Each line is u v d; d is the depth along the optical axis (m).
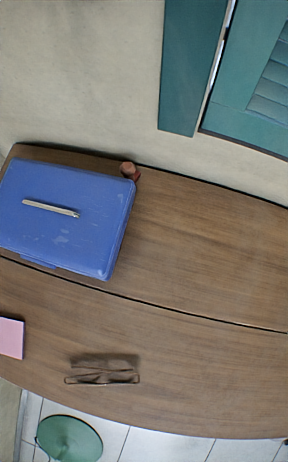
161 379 0.428
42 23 0.208
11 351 0.427
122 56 0.256
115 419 0.410
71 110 0.392
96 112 0.386
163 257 0.475
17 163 0.429
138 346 0.442
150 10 0.181
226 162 0.430
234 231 0.485
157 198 0.499
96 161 0.517
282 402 0.408
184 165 0.486
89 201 0.411
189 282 0.465
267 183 0.449
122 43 0.235
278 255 0.474
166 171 0.531
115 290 0.463
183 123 0.345
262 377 0.423
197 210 0.494
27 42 0.240
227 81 0.261
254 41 0.189
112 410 0.414
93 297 0.461
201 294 0.460
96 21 0.205
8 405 0.943
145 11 0.184
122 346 0.442
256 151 0.369
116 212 0.407
